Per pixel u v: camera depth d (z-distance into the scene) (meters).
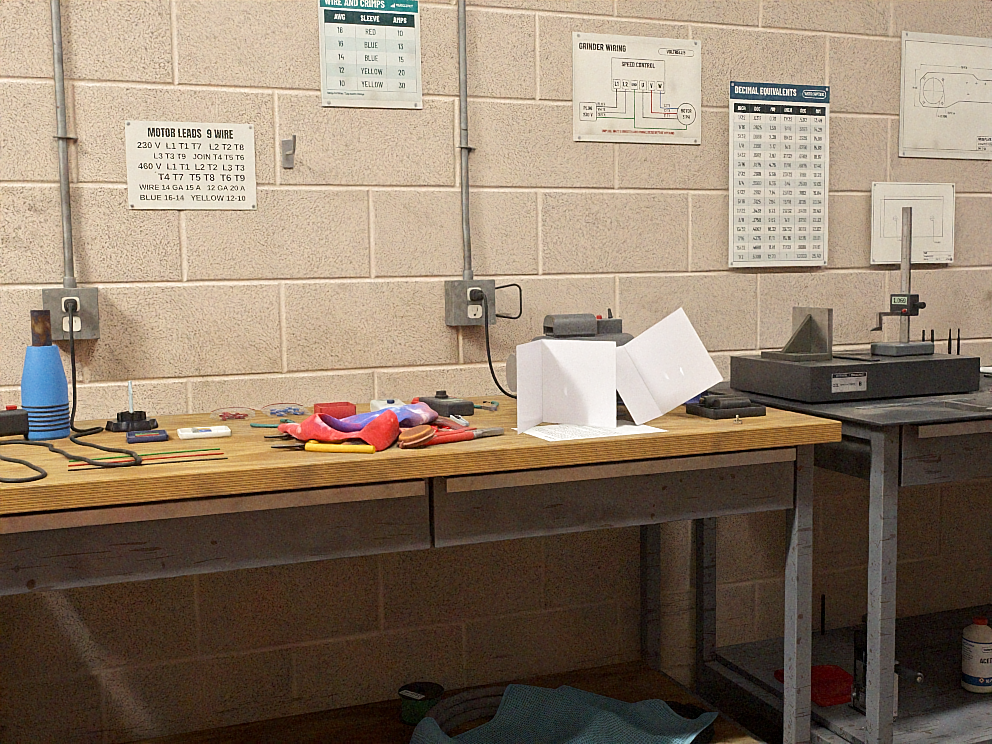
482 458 1.792
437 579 2.541
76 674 2.275
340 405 2.141
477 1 2.459
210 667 2.370
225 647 2.379
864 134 2.865
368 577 2.481
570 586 2.667
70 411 2.225
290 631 2.427
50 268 2.190
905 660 2.668
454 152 2.472
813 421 2.051
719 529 2.807
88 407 2.237
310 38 2.334
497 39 2.483
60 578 1.607
